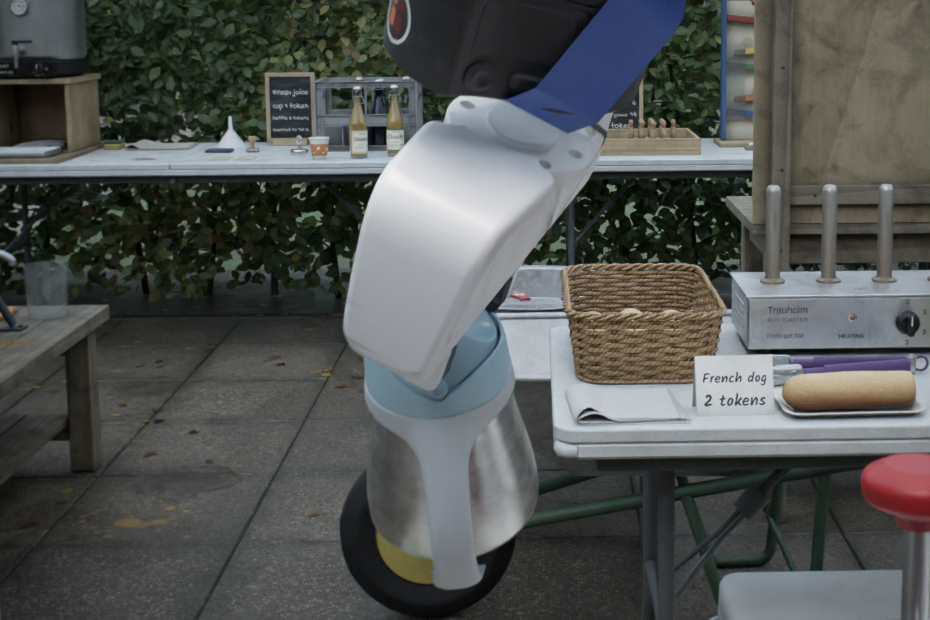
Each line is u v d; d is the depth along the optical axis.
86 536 3.469
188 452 4.110
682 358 2.097
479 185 0.512
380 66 5.849
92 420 3.919
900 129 3.442
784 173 3.404
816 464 1.947
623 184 5.921
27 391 4.764
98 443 3.967
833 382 1.941
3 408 4.567
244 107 5.828
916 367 2.192
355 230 5.970
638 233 6.006
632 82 0.536
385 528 0.658
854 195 3.439
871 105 3.433
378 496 0.654
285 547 3.390
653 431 1.892
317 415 4.468
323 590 3.141
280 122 5.638
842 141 3.443
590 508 2.859
